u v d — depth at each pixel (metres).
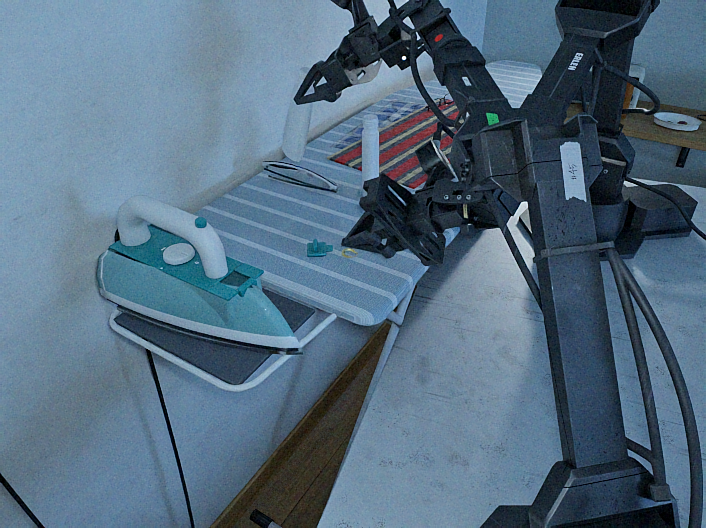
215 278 0.622
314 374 1.524
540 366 0.703
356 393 1.681
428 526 0.533
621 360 0.708
